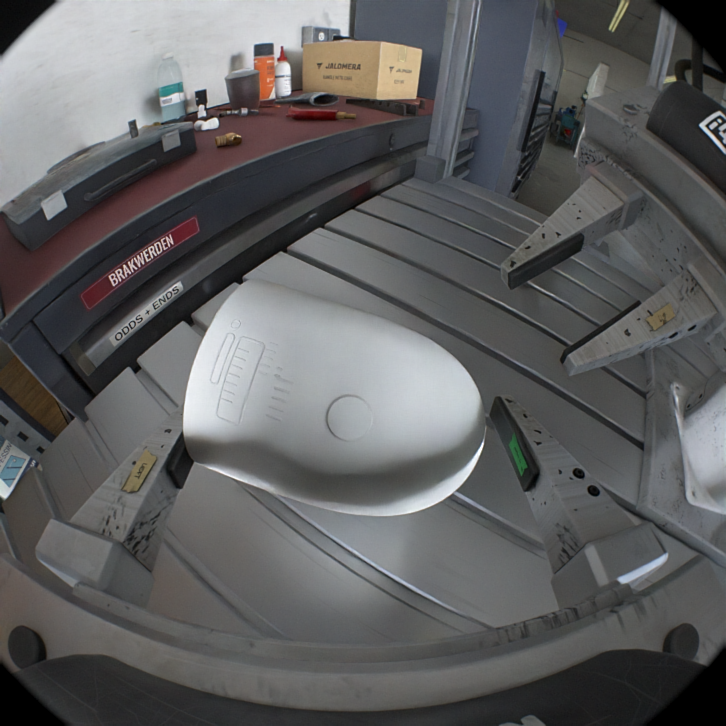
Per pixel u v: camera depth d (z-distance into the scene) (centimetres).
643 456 18.9
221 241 33.5
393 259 31.5
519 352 24.9
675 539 15.0
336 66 75.2
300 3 67.9
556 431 20.5
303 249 31.8
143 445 7.1
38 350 19.5
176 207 27.1
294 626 12.7
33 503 13.7
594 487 5.9
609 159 8.1
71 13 19.7
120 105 51.5
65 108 38.5
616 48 439.8
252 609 13.0
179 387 21.1
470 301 28.3
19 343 17.4
